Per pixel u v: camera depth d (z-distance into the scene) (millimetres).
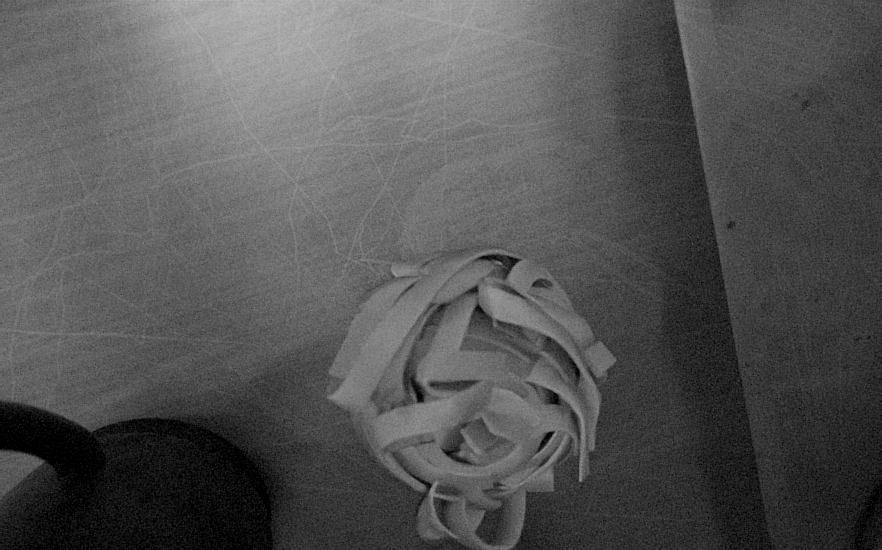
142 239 147
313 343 160
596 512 187
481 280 129
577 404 135
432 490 139
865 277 169
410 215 152
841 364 177
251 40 135
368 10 136
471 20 139
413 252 155
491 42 141
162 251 148
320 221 150
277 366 161
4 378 154
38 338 151
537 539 188
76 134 138
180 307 153
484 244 156
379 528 180
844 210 162
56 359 154
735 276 138
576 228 157
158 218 145
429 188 150
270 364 160
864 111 154
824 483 191
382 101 142
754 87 149
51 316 150
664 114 150
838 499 194
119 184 142
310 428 167
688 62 122
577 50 143
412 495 178
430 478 139
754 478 189
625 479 184
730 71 147
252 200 146
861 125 155
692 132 153
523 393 131
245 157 143
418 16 137
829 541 199
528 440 127
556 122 148
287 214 148
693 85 123
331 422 167
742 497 191
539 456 141
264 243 150
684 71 148
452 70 142
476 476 138
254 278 152
